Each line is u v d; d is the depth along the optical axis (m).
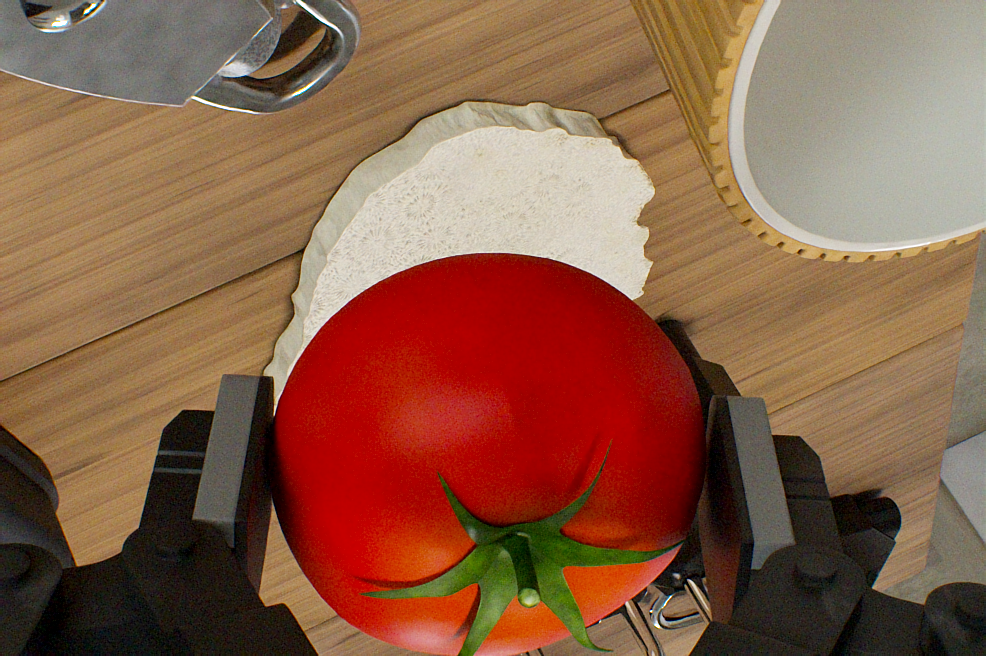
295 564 0.525
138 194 0.393
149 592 0.240
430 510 0.264
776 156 0.292
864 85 0.313
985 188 0.306
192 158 0.392
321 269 0.424
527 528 0.272
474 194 0.425
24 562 0.241
